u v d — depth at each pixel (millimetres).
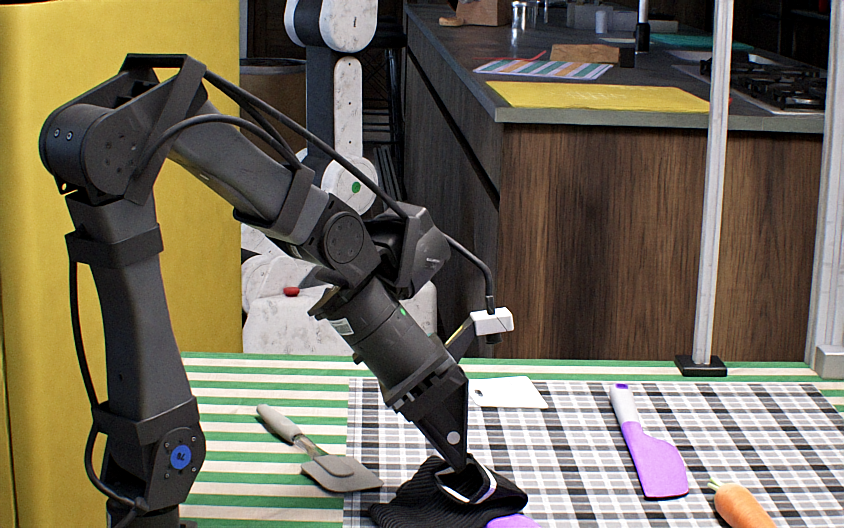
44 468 2123
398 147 7537
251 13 10016
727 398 1782
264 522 1378
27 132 2014
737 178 3052
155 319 1182
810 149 3047
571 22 5426
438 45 4525
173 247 2522
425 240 1383
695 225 3069
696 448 1606
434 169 4883
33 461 2114
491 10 5291
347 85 3728
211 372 1831
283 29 10074
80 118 1125
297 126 1224
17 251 2045
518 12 5225
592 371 1884
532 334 3101
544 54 4235
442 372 1350
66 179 1151
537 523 1394
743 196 3061
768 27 8863
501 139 3029
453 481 1414
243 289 3583
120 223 1142
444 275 4414
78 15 2122
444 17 5248
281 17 10059
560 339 3107
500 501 1396
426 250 1381
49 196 2083
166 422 1205
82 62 2148
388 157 8108
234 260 2799
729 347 3134
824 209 1867
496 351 3105
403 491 1437
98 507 2294
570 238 3060
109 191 1123
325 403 1730
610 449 1599
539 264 3068
